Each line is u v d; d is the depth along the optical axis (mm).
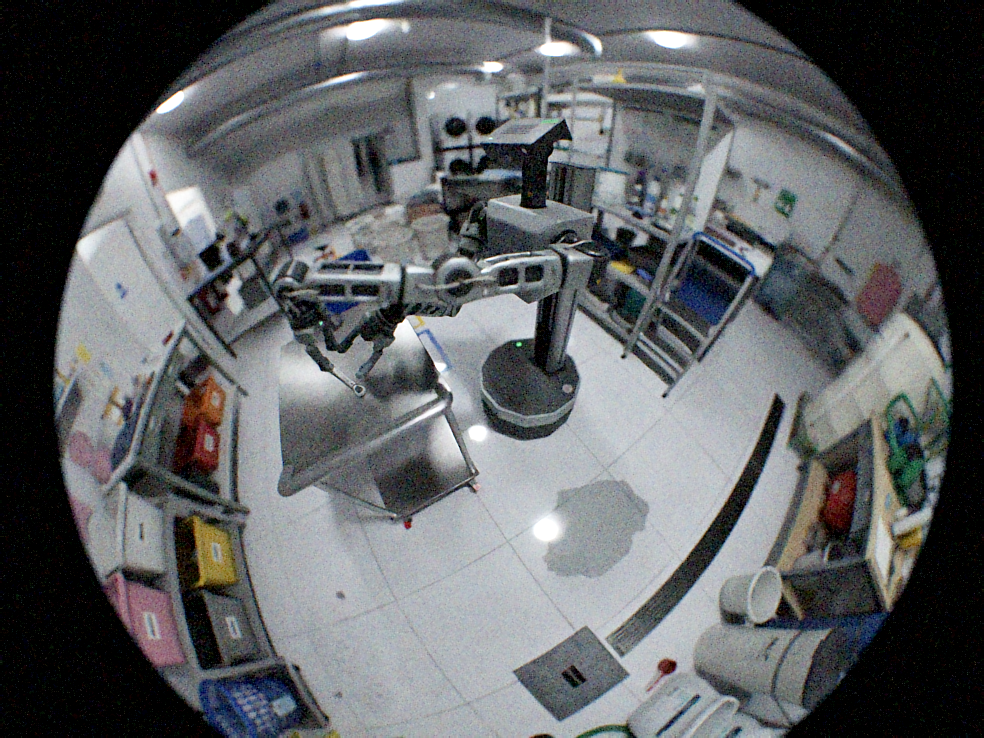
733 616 634
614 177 1201
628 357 1679
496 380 1248
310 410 532
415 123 3415
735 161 1706
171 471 721
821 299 1583
